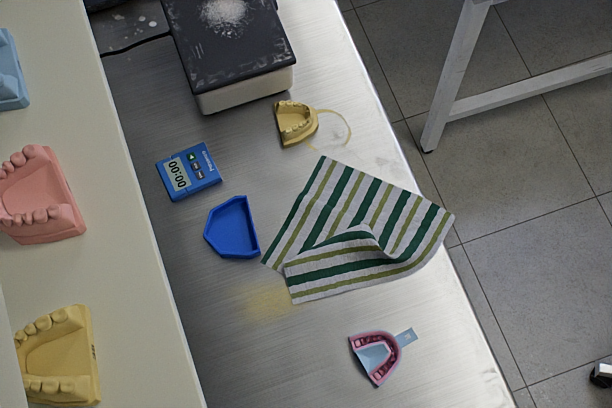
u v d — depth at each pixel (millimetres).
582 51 2206
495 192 2055
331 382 1003
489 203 2044
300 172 1110
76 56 584
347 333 1025
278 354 1017
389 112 2145
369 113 1142
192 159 1098
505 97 1913
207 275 1057
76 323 487
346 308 1038
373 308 1037
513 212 2034
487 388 997
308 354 1016
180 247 1072
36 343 486
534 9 2260
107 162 552
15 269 524
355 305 1039
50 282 521
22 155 518
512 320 1931
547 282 1965
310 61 1176
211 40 1075
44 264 525
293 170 1111
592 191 2052
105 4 1193
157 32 1198
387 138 1127
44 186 531
